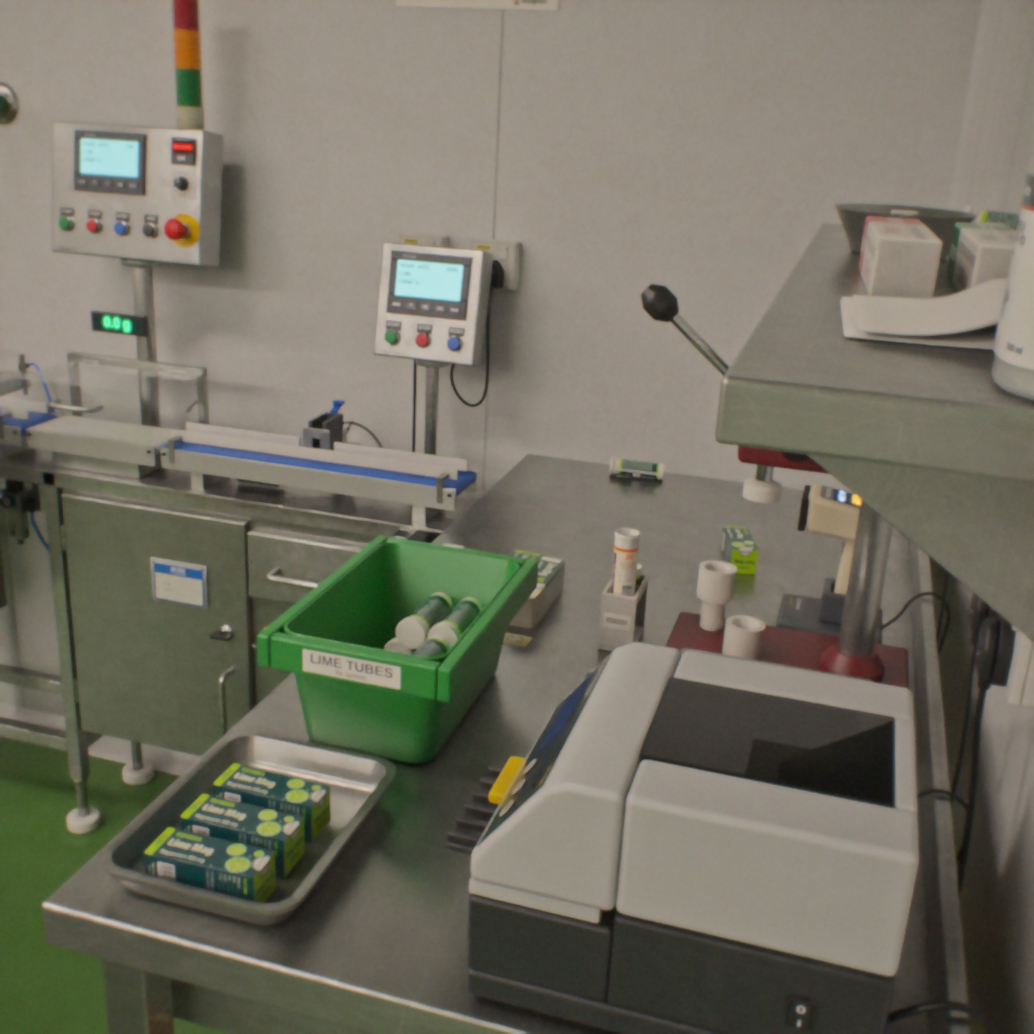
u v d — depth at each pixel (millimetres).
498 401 2248
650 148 2020
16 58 2327
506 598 1241
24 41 2310
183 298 2382
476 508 1900
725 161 1990
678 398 2142
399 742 1155
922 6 1833
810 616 1515
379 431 2344
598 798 776
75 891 961
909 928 966
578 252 2113
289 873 994
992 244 703
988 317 584
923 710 1242
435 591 1377
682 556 1740
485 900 832
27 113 2357
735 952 781
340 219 2229
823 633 1475
